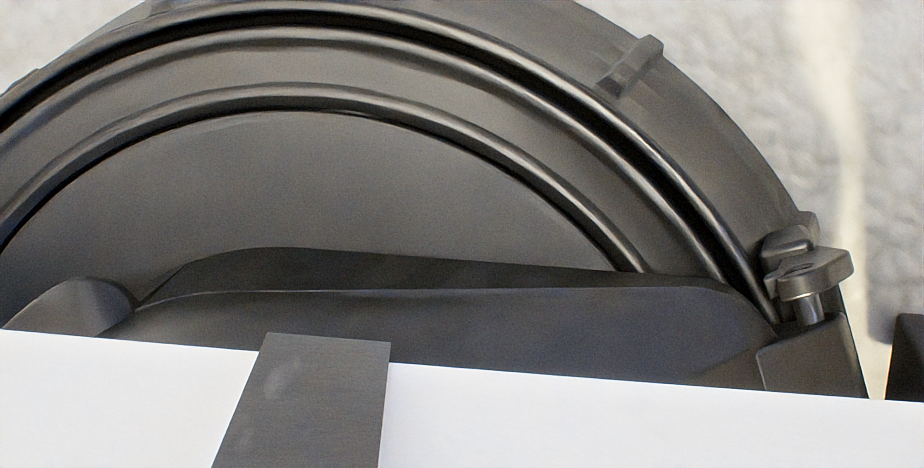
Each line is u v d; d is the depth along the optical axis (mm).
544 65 132
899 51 143
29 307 126
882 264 146
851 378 125
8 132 139
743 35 145
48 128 139
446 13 135
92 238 140
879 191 145
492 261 135
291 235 137
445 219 135
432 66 133
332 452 67
